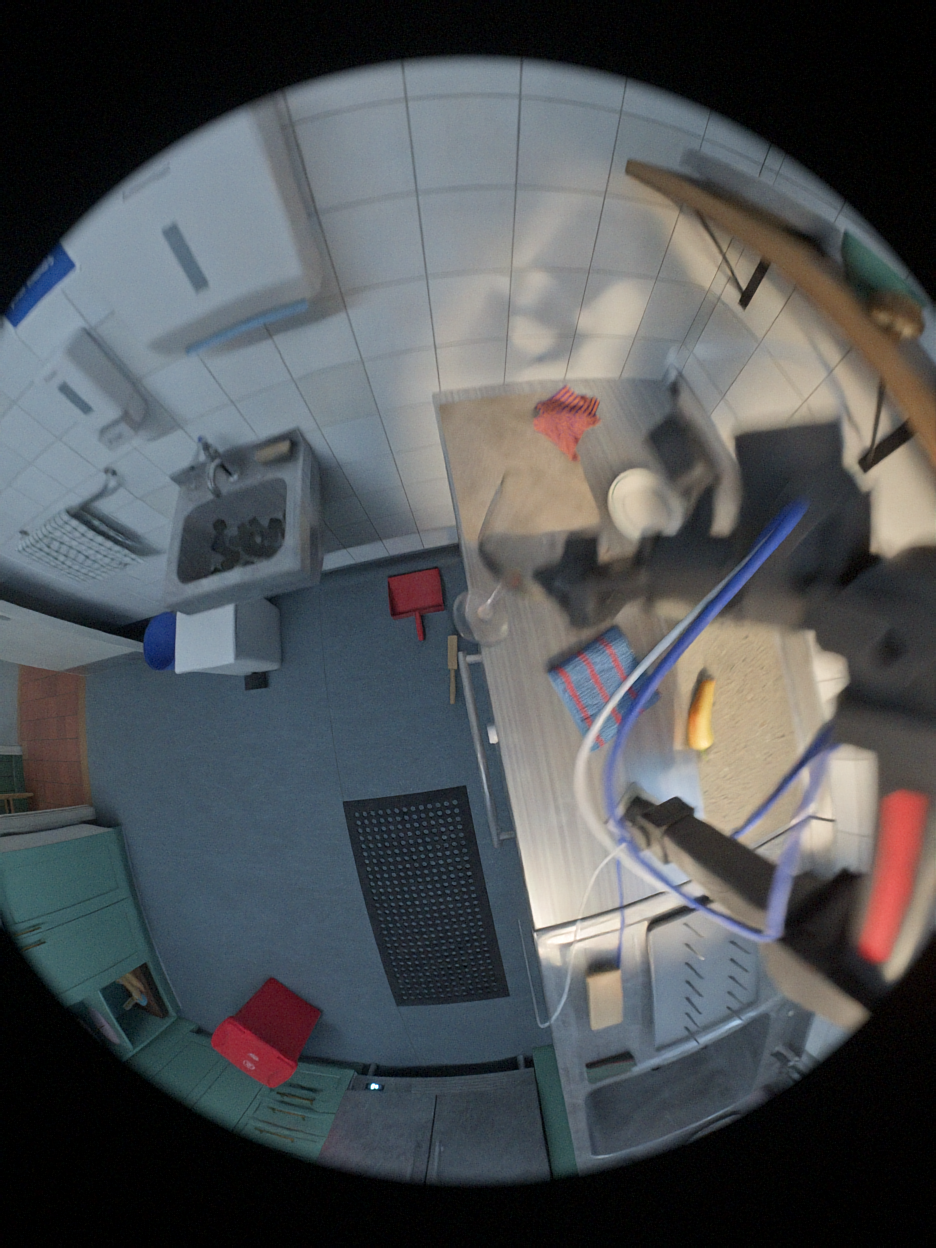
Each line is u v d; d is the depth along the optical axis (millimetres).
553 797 503
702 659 548
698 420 649
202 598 667
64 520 566
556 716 534
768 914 159
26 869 552
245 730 1414
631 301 512
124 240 147
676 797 390
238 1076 648
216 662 1088
